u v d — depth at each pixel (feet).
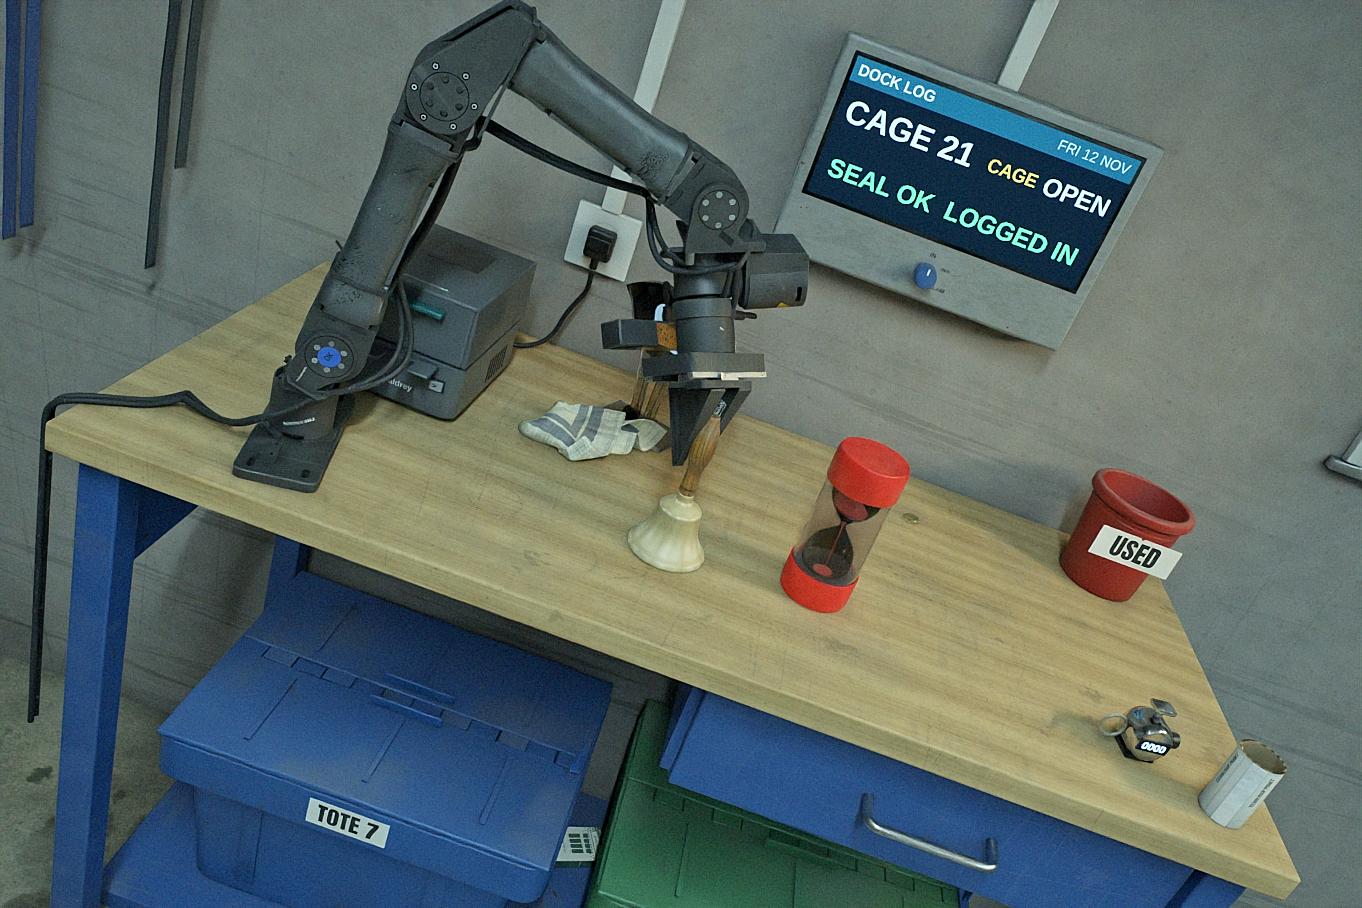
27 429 5.337
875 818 3.397
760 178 4.278
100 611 3.450
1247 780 3.166
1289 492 4.525
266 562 5.482
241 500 3.097
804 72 4.081
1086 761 3.302
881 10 3.948
